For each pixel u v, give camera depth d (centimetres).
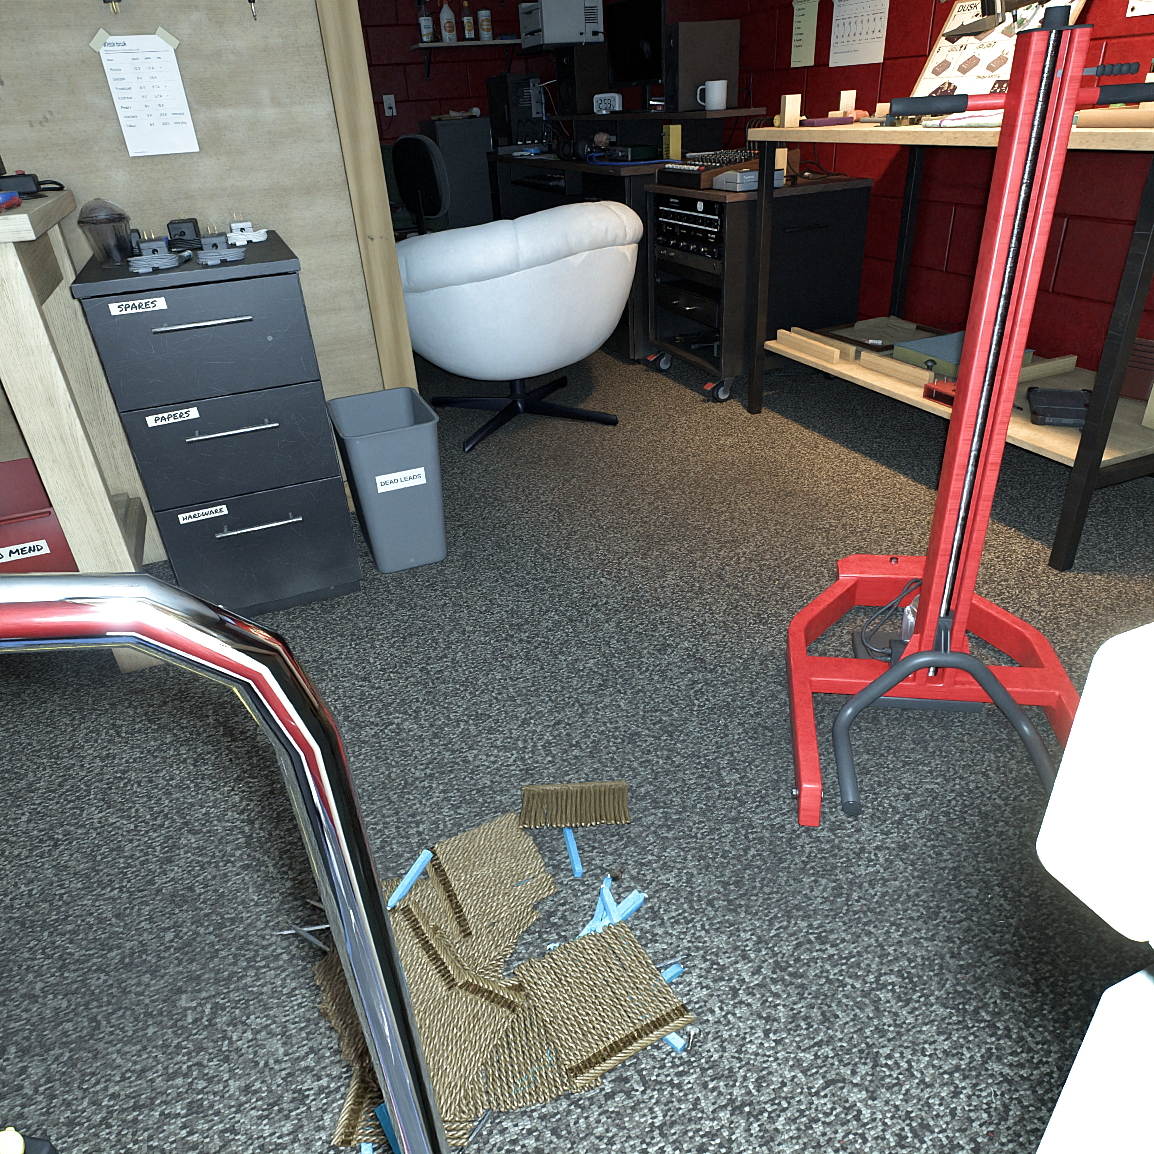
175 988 106.3
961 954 104.1
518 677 159.7
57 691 164.4
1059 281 232.2
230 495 166.0
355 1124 89.3
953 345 239.9
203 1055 98.4
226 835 128.6
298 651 171.8
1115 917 11.2
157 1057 98.5
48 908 118.4
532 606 181.9
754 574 188.4
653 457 252.6
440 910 111.1
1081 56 92.9
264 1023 101.5
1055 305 235.0
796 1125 88.1
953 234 261.7
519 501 230.3
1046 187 99.7
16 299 133.8
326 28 179.9
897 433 258.2
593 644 167.9
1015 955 103.6
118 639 23.6
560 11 416.1
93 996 106.0
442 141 502.7
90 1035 101.4
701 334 321.3
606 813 121.3
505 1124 89.8
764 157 241.9
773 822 124.6
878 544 197.2
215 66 175.9
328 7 178.4
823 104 301.0
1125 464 175.8
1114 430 187.8
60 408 143.0
